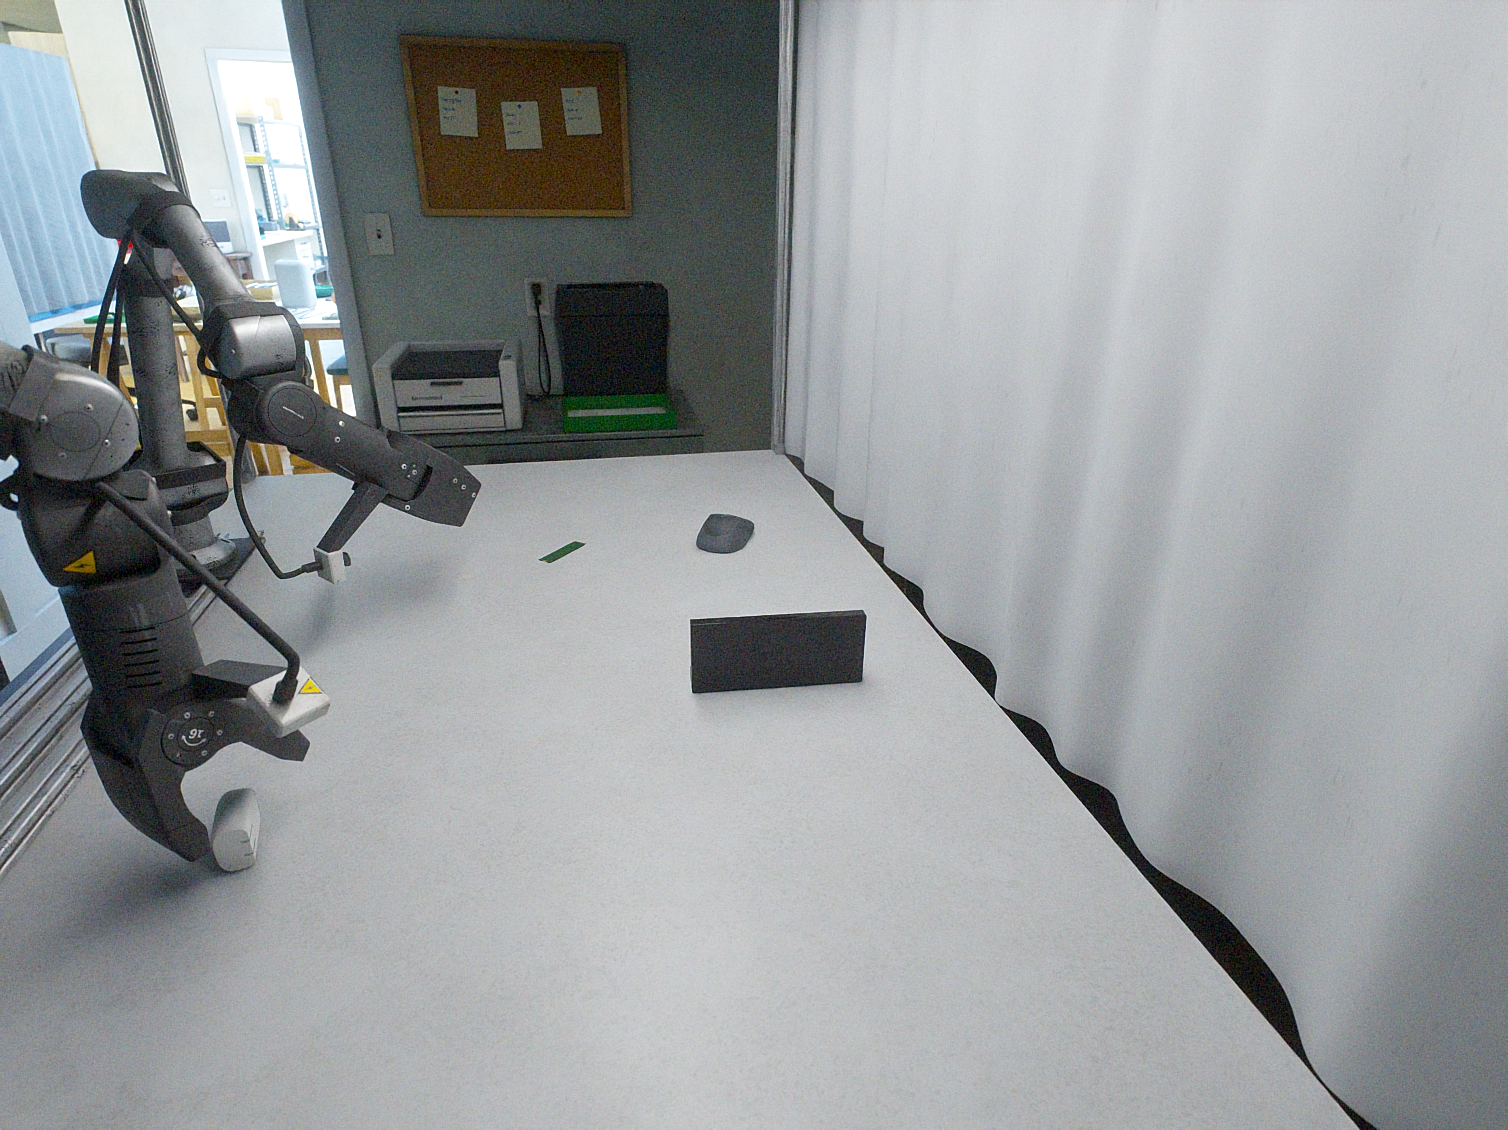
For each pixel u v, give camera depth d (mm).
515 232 2550
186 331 3776
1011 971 589
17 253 3462
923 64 973
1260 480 551
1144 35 629
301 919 622
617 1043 536
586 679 925
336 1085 509
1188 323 614
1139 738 701
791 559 1225
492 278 2587
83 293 3874
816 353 1477
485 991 569
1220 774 616
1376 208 466
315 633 1010
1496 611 403
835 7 1265
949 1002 566
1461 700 422
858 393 1302
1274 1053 535
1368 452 491
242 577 1148
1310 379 512
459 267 2557
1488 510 412
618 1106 500
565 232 2578
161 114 1279
